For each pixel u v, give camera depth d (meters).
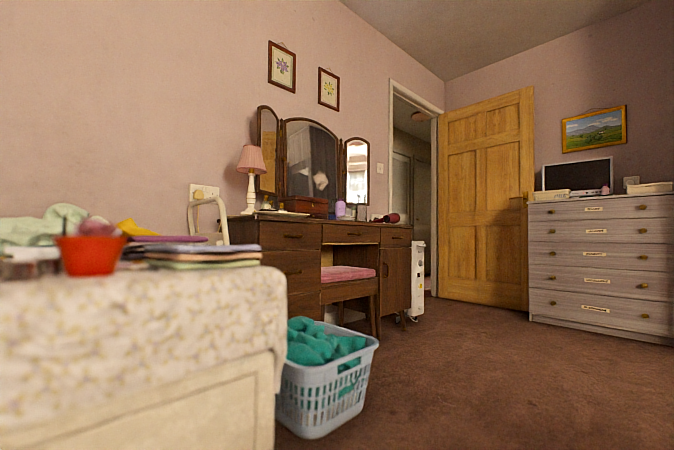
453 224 3.135
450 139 3.201
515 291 2.697
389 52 2.685
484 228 2.907
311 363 0.999
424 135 5.142
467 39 2.670
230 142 1.652
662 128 2.171
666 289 1.824
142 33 1.372
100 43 1.267
